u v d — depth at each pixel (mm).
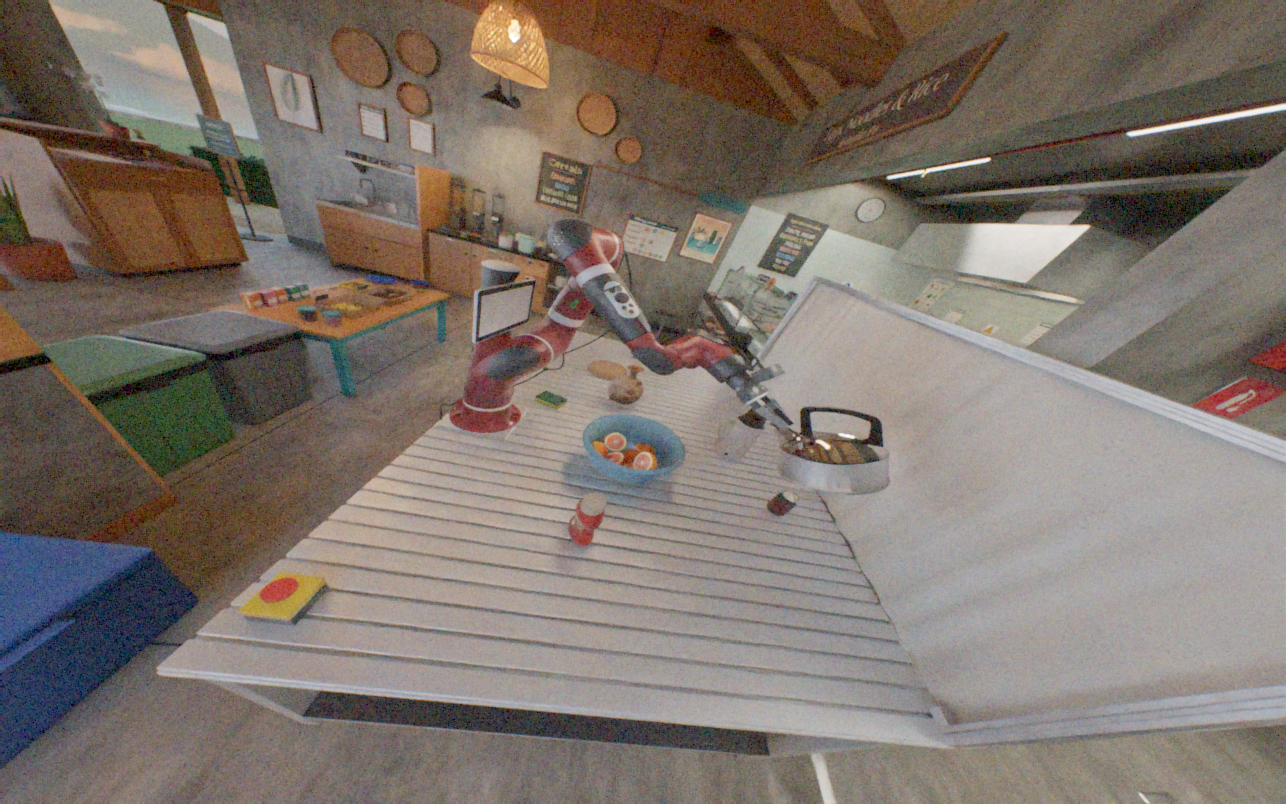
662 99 3374
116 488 1119
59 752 788
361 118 3498
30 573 780
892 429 1030
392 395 2209
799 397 1575
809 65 2681
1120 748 1414
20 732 758
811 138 2869
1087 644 537
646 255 4349
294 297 1997
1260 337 698
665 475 1093
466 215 4083
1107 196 2593
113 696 877
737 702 602
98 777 773
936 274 4410
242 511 1352
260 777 827
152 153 2772
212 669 477
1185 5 809
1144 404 550
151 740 834
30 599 744
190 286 2761
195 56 4297
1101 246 2312
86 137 2482
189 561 1166
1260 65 667
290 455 1629
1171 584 490
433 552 695
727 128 3514
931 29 1802
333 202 3658
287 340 1681
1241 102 765
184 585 1011
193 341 1400
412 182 3868
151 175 2510
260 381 1641
